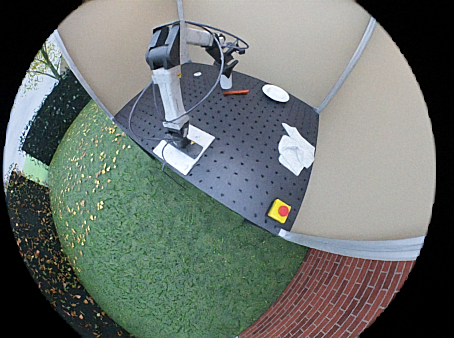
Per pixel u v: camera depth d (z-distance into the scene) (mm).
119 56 376
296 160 520
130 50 407
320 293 407
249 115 615
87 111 1869
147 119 611
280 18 261
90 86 341
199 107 633
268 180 490
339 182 272
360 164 195
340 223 195
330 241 175
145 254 948
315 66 422
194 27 522
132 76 578
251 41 511
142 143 551
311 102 660
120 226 1028
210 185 482
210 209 1139
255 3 220
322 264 640
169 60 192
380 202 93
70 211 983
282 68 586
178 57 205
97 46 190
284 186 481
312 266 735
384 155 104
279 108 649
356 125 241
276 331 335
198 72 799
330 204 273
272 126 592
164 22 391
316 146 556
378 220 82
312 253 865
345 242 131
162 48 170
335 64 311
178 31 145
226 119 600
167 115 367
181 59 217
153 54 180
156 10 251
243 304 747
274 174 500
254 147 544
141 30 334
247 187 480
